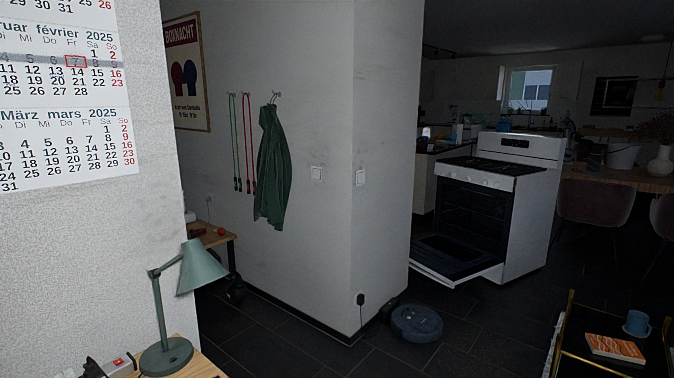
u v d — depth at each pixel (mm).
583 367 1830
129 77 936
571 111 6746
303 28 1837
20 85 767
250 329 2244
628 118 6235
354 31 1648
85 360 966
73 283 913
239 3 2123
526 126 7296
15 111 768
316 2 1748
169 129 1043
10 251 803
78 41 835
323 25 1749
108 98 903
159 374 942
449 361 1967
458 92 7717
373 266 2171
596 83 6414
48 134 819
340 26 1685
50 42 795
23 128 783
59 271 884
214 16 2309
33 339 865
